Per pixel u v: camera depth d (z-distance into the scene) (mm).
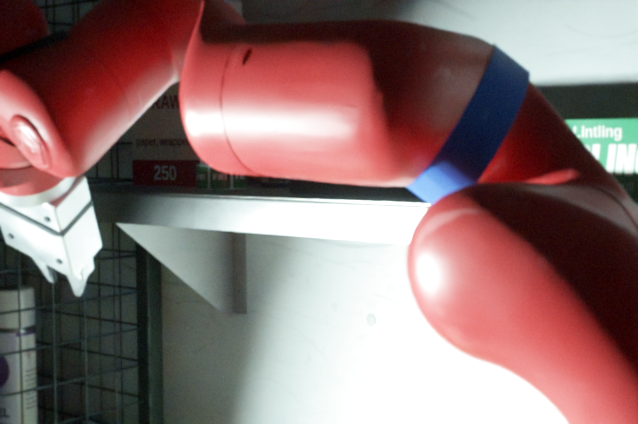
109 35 733
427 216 502
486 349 493
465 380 1285
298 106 575
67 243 866
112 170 1521
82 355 1745
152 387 1577
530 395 1230
